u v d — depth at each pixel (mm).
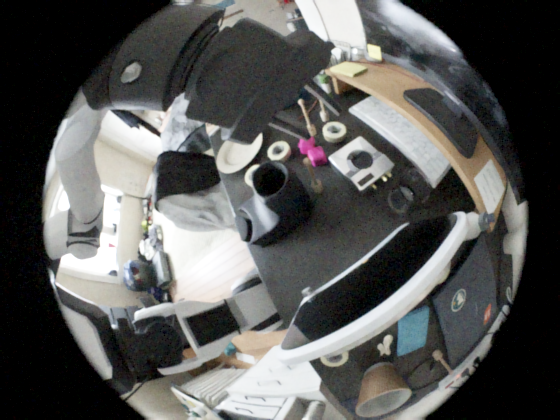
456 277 139
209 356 212
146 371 80
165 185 516
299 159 343
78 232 59
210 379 639
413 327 160
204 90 62
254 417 165
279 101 85
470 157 105
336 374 195
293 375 416
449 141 135
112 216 1487
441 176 197
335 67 256
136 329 161
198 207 662
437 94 134
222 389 499
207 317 313
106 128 1120
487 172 81
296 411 200
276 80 69
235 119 93
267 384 385
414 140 230
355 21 134
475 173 103
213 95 69
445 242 72
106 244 1193
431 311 160
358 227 264
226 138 110
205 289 1282
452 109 112
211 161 823
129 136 1773
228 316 356
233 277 1190
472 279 112
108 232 1301
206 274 1316
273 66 60
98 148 1143
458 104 76
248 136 110
